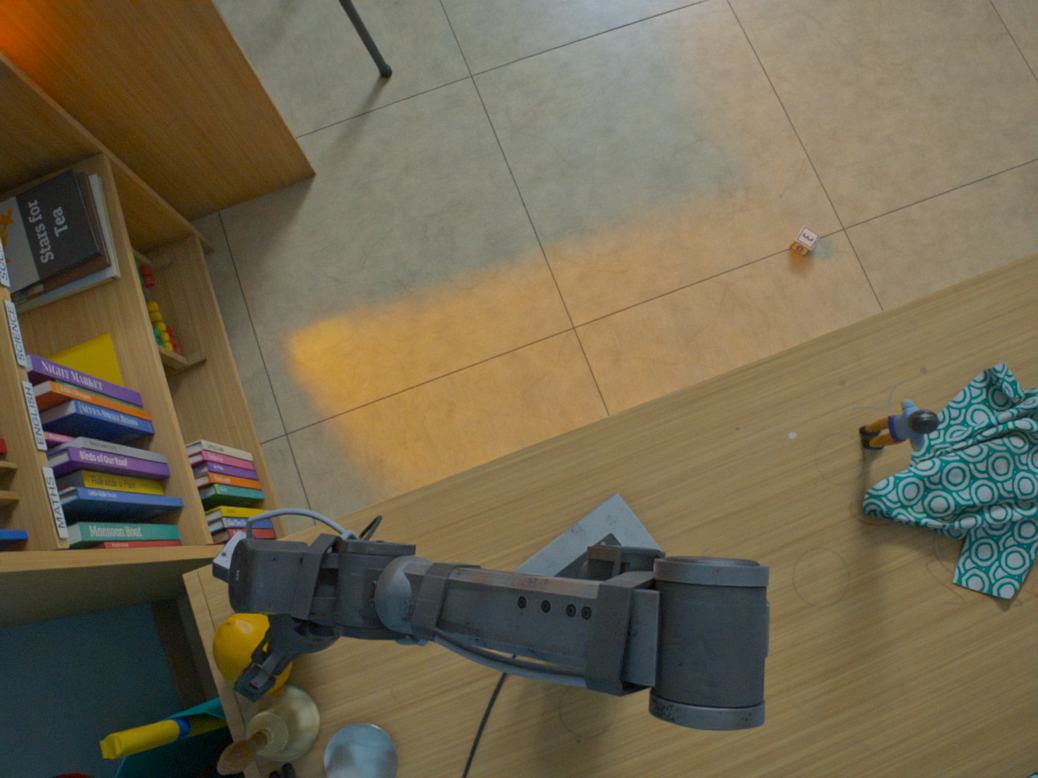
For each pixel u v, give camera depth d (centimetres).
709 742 78.0
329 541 58.4
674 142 155.3
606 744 78.2
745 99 156.9
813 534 81.8
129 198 124.0
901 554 81.2
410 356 147.8
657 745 78.0
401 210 153.4
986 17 160.3
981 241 150.5
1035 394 82.2
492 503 83.0
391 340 148.5
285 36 161.5
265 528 128.7
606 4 161.6
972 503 79.2
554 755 78.0
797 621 80.1
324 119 157.5
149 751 101.7
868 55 158.6
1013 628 79.4
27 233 104.0
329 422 145.7
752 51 159.1
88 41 99.2
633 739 78.2
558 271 150.5
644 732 78.3
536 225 152.4
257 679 64.7
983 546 80.7
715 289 149.4
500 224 152.5
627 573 43.0
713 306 148.7
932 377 84.7
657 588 40.0
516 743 78.3
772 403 84.5
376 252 151.9
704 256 150.6
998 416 81.3
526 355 147.5
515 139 155.9
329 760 77.8
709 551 81.7
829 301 148.6
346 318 149.4
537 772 77.7
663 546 81.8
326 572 59.1
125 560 77.1
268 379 147.4
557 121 156.5
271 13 162.7
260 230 153.2
